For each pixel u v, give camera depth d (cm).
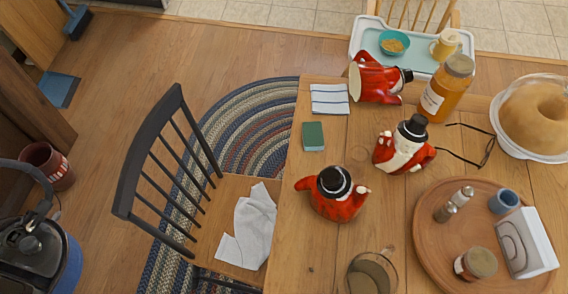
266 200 143.7
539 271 90.2
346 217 103.1
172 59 244.5
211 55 246.5
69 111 222.6
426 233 103.3
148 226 103.1
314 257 103.3
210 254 133.4
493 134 119.3
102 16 265.9
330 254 103.8
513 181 115.5
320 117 127.9
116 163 204.5
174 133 214.7
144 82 234.4
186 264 176.1
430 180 115.6
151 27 260.1
